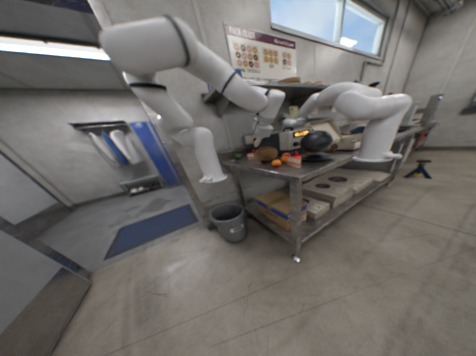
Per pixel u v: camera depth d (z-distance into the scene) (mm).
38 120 2054
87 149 2427
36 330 629
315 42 1245
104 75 1888
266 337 587
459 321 549
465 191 1332
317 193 1150
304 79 1329
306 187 1266
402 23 1864
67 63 1551
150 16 685
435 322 556
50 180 2329
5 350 532
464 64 2104
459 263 746
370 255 864
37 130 2081
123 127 2570
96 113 2332
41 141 2136
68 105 2149
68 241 1537
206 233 1310
